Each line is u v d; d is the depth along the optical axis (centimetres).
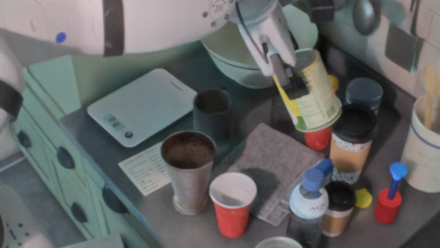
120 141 124.0
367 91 115.2
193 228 109.8
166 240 107.8
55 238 216.4
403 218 110.8
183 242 107.4
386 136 127.4
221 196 107.2
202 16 60.5
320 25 142.6
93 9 55.9
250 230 109.5
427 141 107.1
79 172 170.4
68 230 219.4
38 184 236.1
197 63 146.0
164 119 128.8
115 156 123.2
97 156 123.1
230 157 120.9
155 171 120.0
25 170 241.6
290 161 120.0
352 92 115.0
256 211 111.7
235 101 135.7
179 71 143.7
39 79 161.4
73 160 169.8
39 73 158.5
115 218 140.7
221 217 104.1
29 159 229.9
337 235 107.8
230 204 109.6
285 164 119.4
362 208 112.9
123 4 55.9
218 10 61.5
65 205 209.2
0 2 52.1
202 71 143.7
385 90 132.7
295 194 94.3
